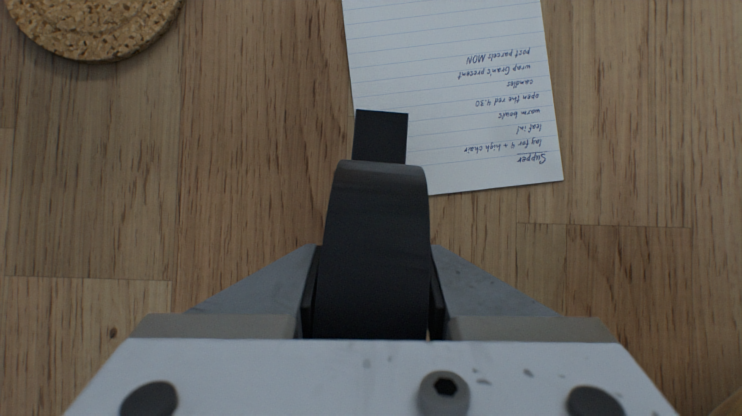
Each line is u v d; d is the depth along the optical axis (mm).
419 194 101
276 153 211
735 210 205
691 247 205
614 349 57
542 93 208
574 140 208
